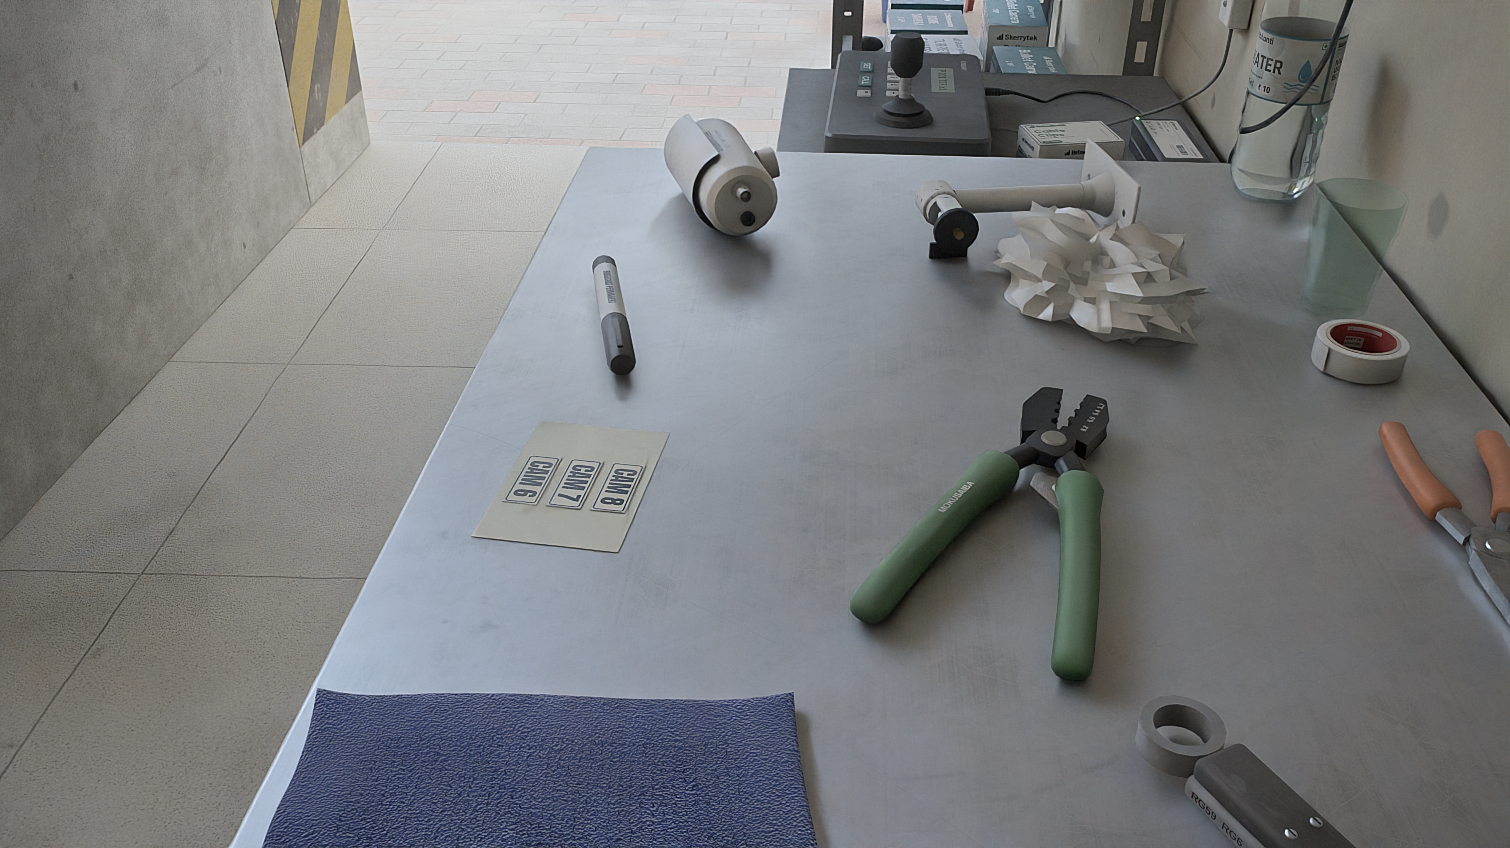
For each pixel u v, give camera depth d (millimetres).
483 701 534
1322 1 1084
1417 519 652
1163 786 503
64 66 2096
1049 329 825
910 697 544
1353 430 723
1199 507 661
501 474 685
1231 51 1334
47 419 2087
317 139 3120
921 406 744
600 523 647
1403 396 755
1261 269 902
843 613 590
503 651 568
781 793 493
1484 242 797
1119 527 646
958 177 1048
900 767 511
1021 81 1528
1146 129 1292
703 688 548
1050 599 598
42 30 2035
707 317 838
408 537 638
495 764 506
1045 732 527
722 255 920
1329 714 536
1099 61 2022
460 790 495
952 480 681
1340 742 523
